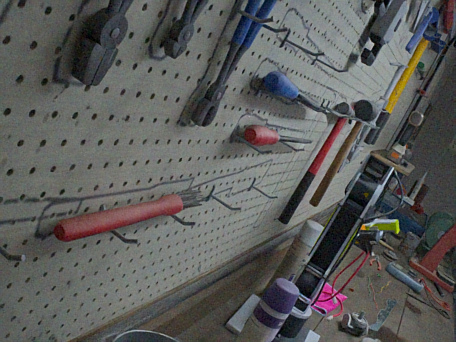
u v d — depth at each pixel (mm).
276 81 687
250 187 955
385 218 2376
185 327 1051
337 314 1501
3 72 323
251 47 634
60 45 356
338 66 1035
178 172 653
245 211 1026
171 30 450
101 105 440
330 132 1246
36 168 408
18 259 346
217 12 518
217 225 918
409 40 1640
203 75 569
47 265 501
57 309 568
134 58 443
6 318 483
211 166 739
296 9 687
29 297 502
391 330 1596
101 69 378
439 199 5582
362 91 1393
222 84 584
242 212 1011
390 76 1679
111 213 512
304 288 1185
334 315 1480
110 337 845
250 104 736
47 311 550
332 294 1546
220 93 585
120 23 367
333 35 894
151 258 734
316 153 1305
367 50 1059
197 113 575
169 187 655
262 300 1023
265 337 1018
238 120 730
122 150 510
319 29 813
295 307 1175
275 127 894
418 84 2638
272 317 1004
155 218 670
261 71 704
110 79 430
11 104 346
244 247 1190
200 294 1056
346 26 933
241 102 704
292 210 1270
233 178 851
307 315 1177
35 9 317
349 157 1635
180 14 465
